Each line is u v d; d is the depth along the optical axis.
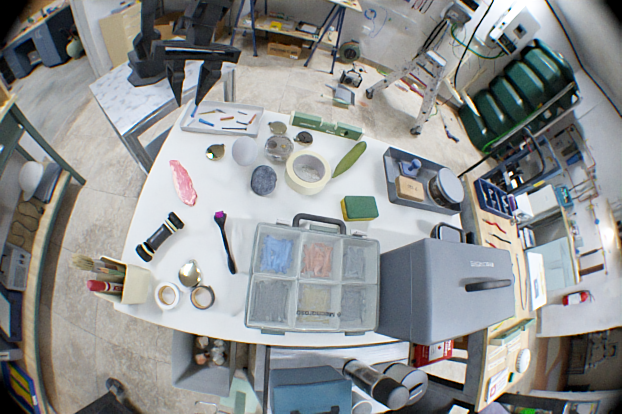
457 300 0.308
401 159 0.649
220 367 0.820
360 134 0.597
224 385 0.644
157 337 0.769
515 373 0.427
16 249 0.303
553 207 1.624
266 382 0.489
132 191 0.985
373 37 1.880
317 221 0.458
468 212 0.665
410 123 2.030
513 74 1.542
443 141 2.140
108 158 0.980
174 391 0.676
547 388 1.375
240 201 0.452
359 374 0.474
